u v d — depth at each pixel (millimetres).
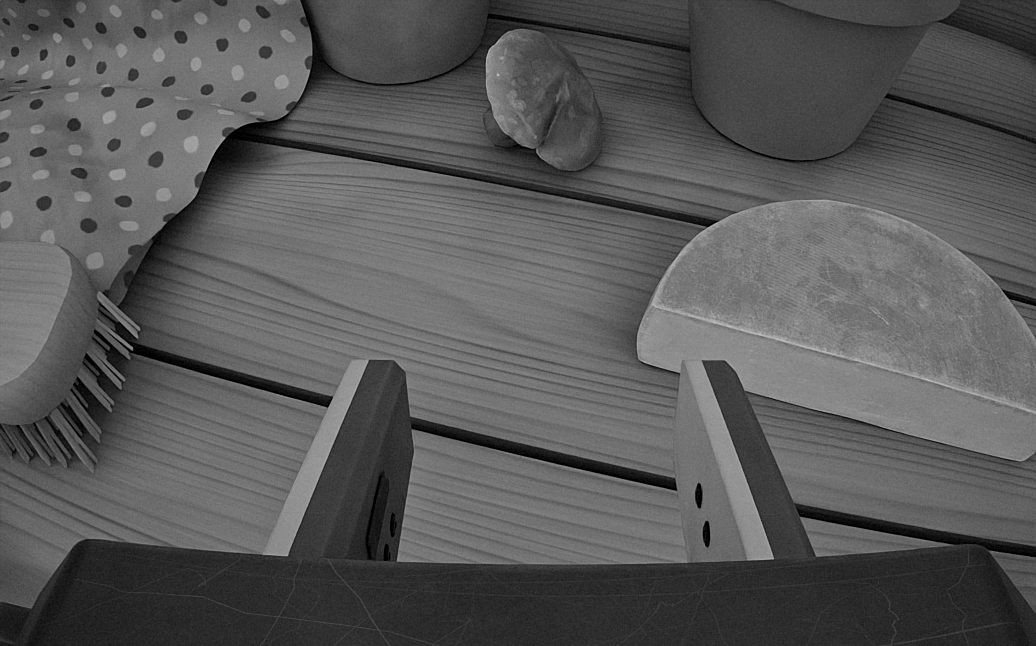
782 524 93
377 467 111
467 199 302
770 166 316
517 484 238
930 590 67
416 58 327
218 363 259
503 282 280
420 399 254
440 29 318
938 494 235
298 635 65
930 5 235
